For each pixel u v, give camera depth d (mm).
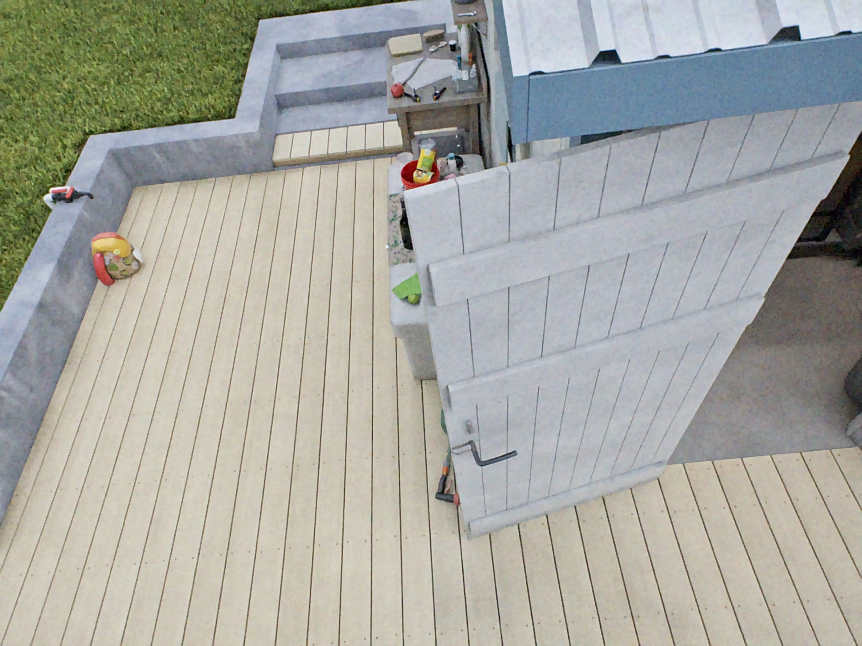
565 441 1952
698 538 2459
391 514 2643
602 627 2293
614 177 1035
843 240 3192
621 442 2110
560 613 2336
